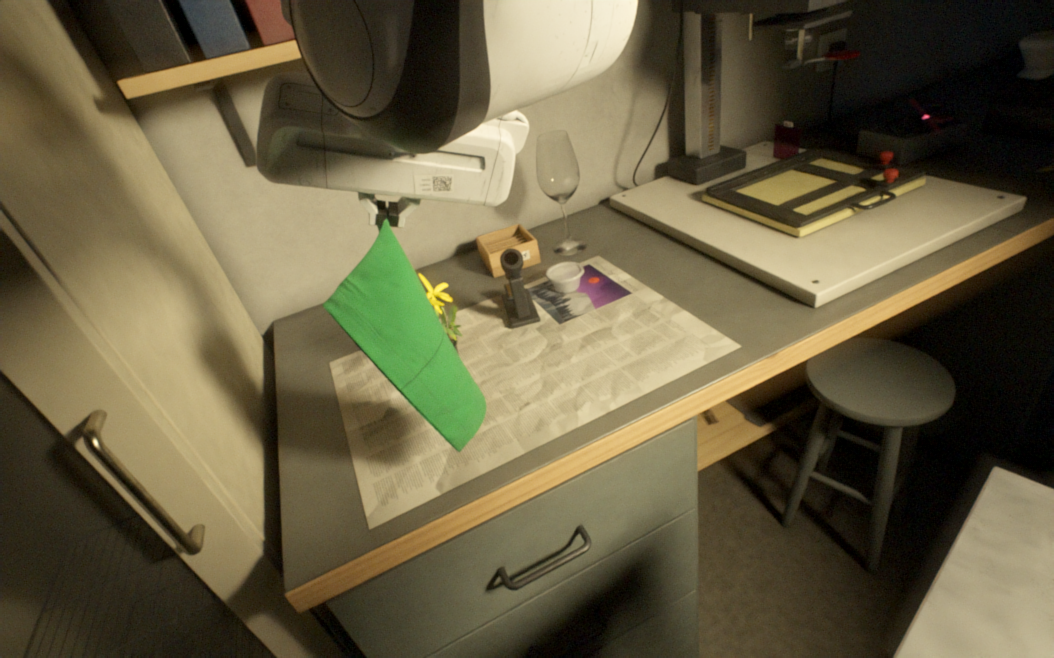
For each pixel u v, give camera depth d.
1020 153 1.060
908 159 1.102
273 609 0.668
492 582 0.701
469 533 0.638
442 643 0.717
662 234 1.055
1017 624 0.376
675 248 0.997
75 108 0.605
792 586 1.321
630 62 1.124
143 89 0.632
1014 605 0.386
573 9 0.237
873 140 1.145
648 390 0.690
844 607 1.260
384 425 0.729
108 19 0.765
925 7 1.392
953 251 0.824
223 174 0.911
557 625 0.819
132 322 0.529
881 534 1.243
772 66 1.277
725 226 0.979
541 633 0.811
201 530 0.563
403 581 0.629
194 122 0.862
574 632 0.851
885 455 1.145
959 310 1.342
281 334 1.003
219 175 0.910
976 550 0.423
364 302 0.488
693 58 1.082
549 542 0.713
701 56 1.064
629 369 0.731
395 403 0.764
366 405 0.773
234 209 0.943
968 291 1.305
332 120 0.366
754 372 0.702
